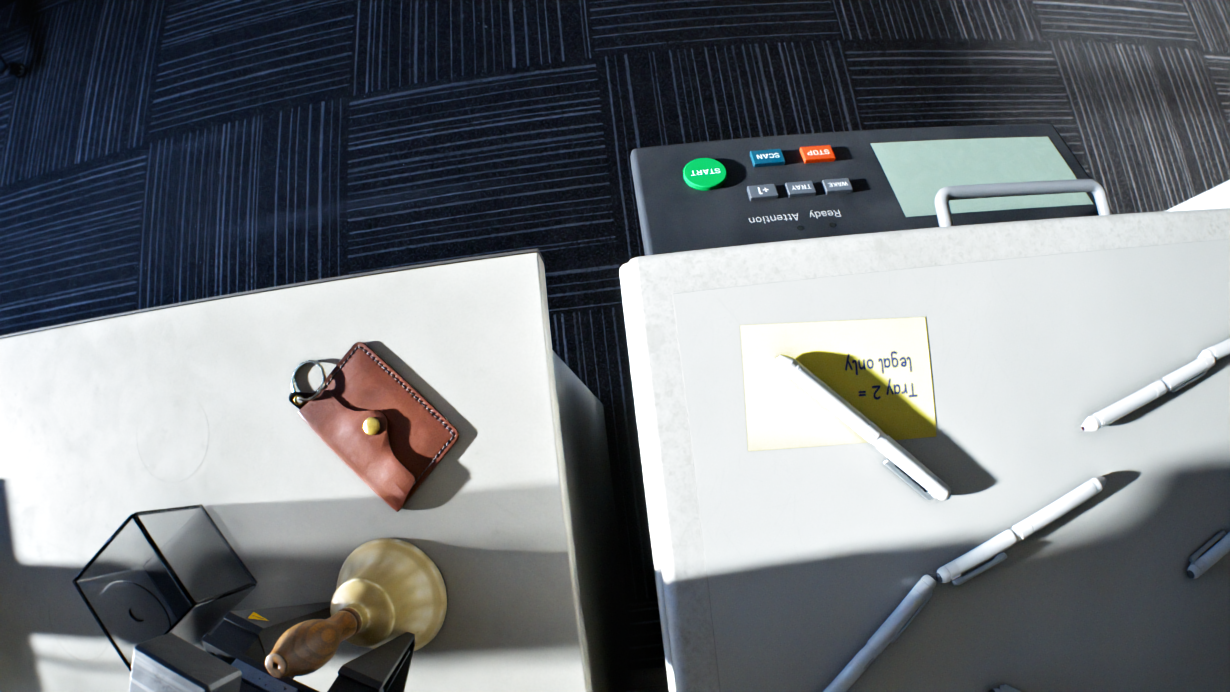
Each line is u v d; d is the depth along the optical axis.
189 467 0.434
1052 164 0.496
